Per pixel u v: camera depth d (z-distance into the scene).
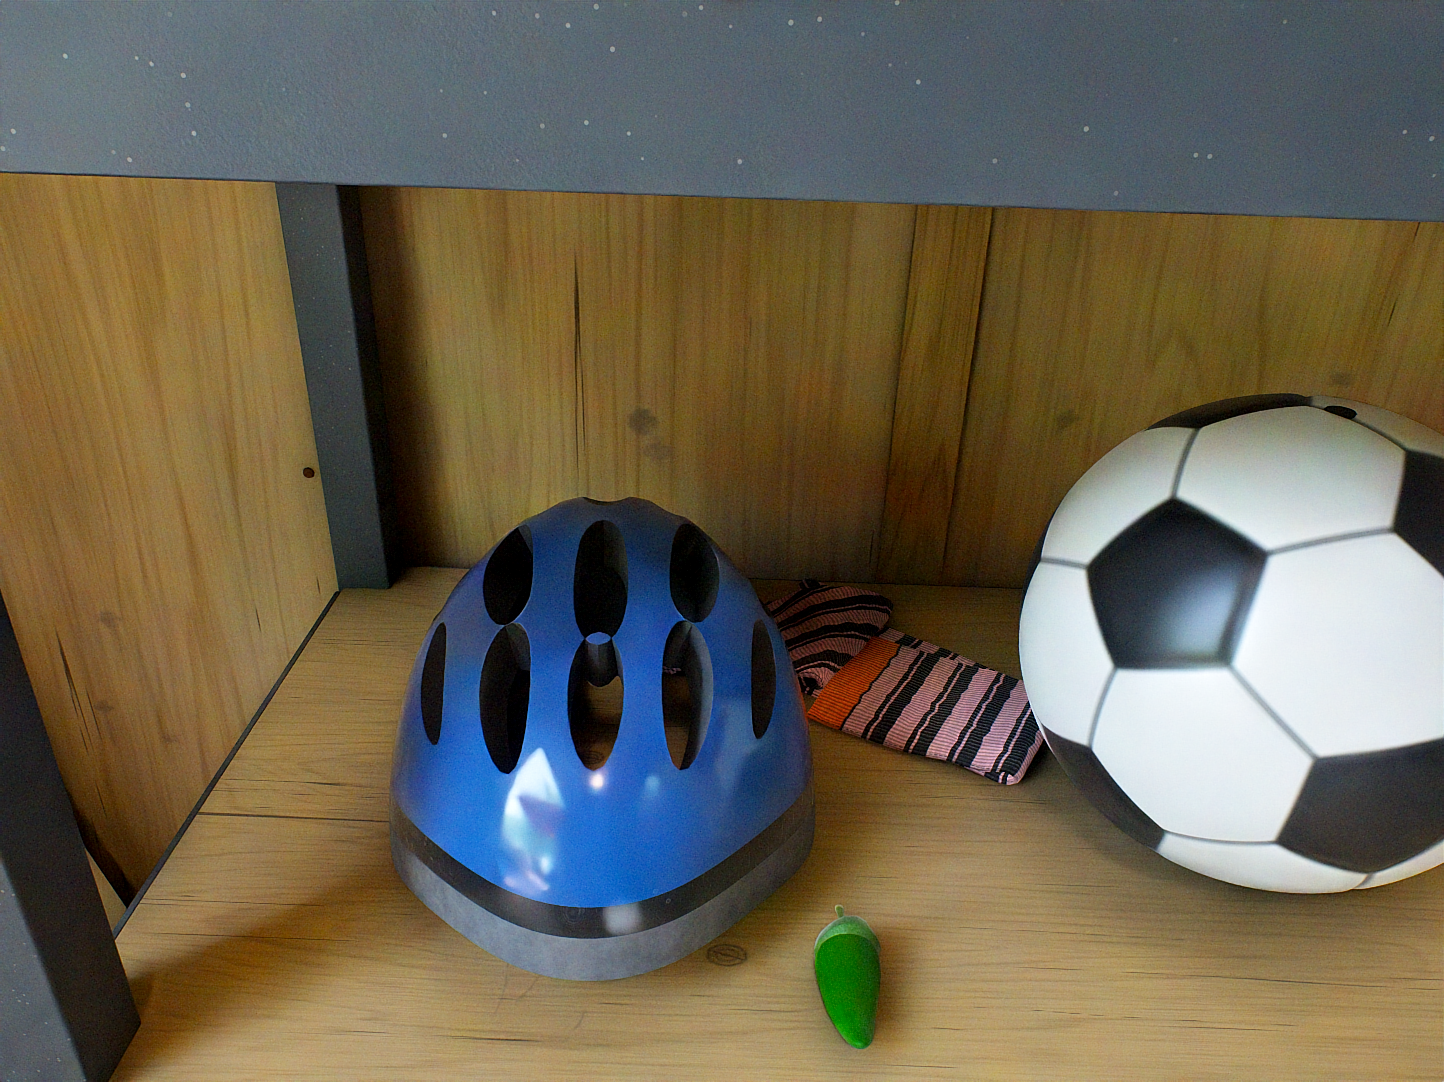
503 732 0.443
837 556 0.749
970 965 0.459
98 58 0.229
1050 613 0.466
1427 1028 0.438
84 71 0.230
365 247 0.657
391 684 0.622
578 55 0.226
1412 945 0.475
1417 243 0.642
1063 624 0.456
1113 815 0.471
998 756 0.561
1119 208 0.238
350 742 0.575
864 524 0.737
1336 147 0.231
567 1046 0.419
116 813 0.873
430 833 0.434
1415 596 0.383
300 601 0.775
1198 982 0.454
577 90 0.229
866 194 0.238
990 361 0.681
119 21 0.225
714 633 0.462
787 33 0.223
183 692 0.815
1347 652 0.384
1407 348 0.672
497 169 0.237
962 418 0.693
